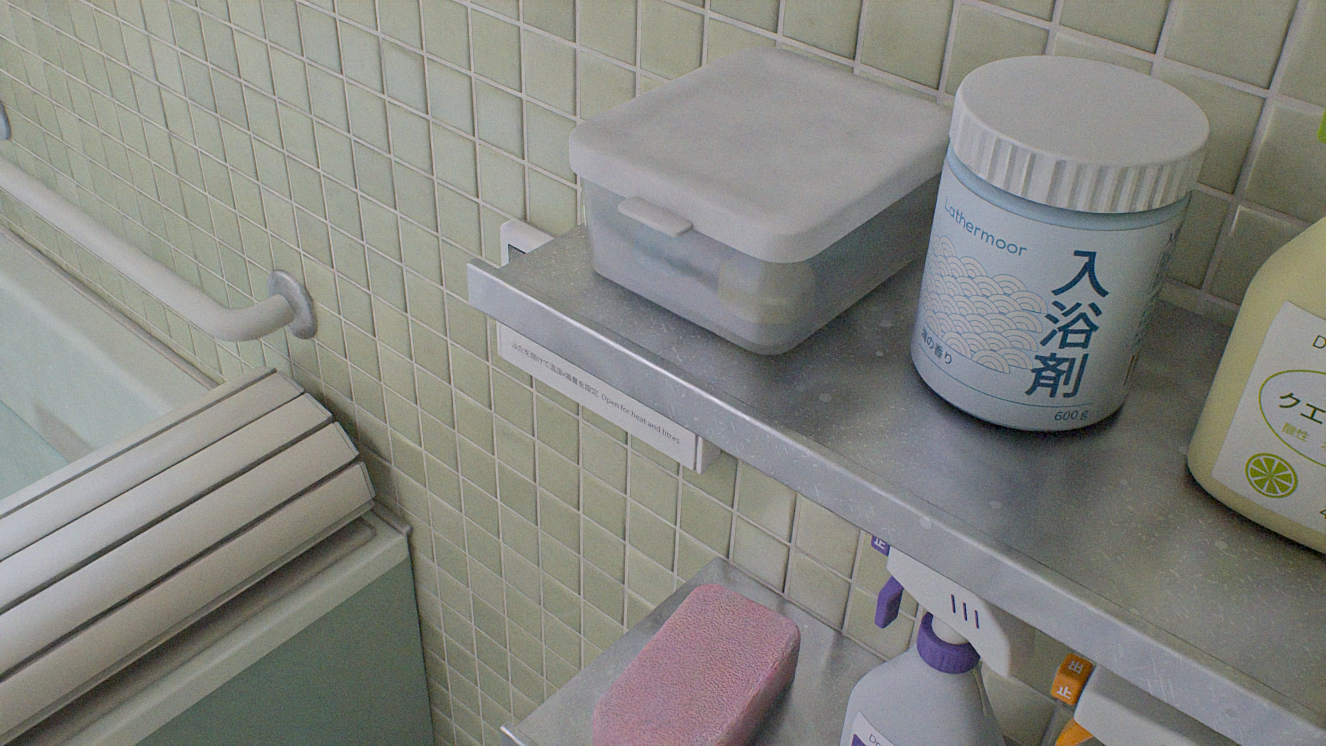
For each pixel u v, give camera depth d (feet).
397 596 4.174
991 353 1.604
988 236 1.528
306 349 3.996
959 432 1.661
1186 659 1.316
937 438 1.650
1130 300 1.541
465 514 3.782
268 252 3.875
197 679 3.575
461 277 3.218
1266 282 1.418
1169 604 1.427
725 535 2.964
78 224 4.173
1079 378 1.598
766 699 2.565
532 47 2.647
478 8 2.717
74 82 4.281
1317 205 1.719
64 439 5.383
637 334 1.814
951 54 2.001
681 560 3.130
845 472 1.536
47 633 3.227
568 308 1.792
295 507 3.697
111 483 3.531
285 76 3.350
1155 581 1.455
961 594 2.016
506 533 3.663
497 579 3.836
